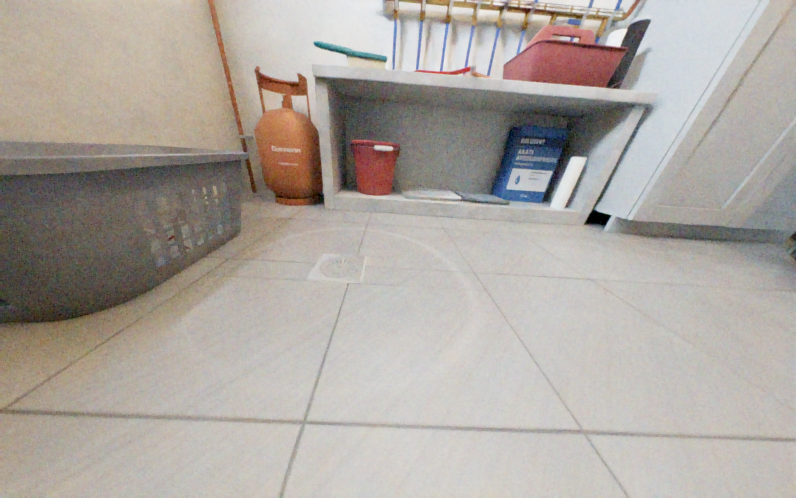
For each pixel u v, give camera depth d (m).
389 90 0.835
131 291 0.357
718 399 0.272
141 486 0.172
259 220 0.770
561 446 0.216
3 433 0.196
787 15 0.578
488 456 0.205
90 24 0.544
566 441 0.220
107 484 0.172
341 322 0.349
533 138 0.981
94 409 0.217
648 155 0.801
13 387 0.230
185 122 0.809
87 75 0.544
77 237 0.280
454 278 0.497
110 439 0.197
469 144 1.131
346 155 1.158
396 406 0.239
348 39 0.938
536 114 1.067
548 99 0.797
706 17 0.671
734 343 0.366
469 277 0.505
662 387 0.282
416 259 0.572
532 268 0.570
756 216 0.837
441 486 0.184
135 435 0.201
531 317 0.391
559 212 0.977
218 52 0.941
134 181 0.328
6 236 0.238
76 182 0.264
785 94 0.659
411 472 0.191
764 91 0.656
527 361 0.304
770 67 0.629
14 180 0.225
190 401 0.230
